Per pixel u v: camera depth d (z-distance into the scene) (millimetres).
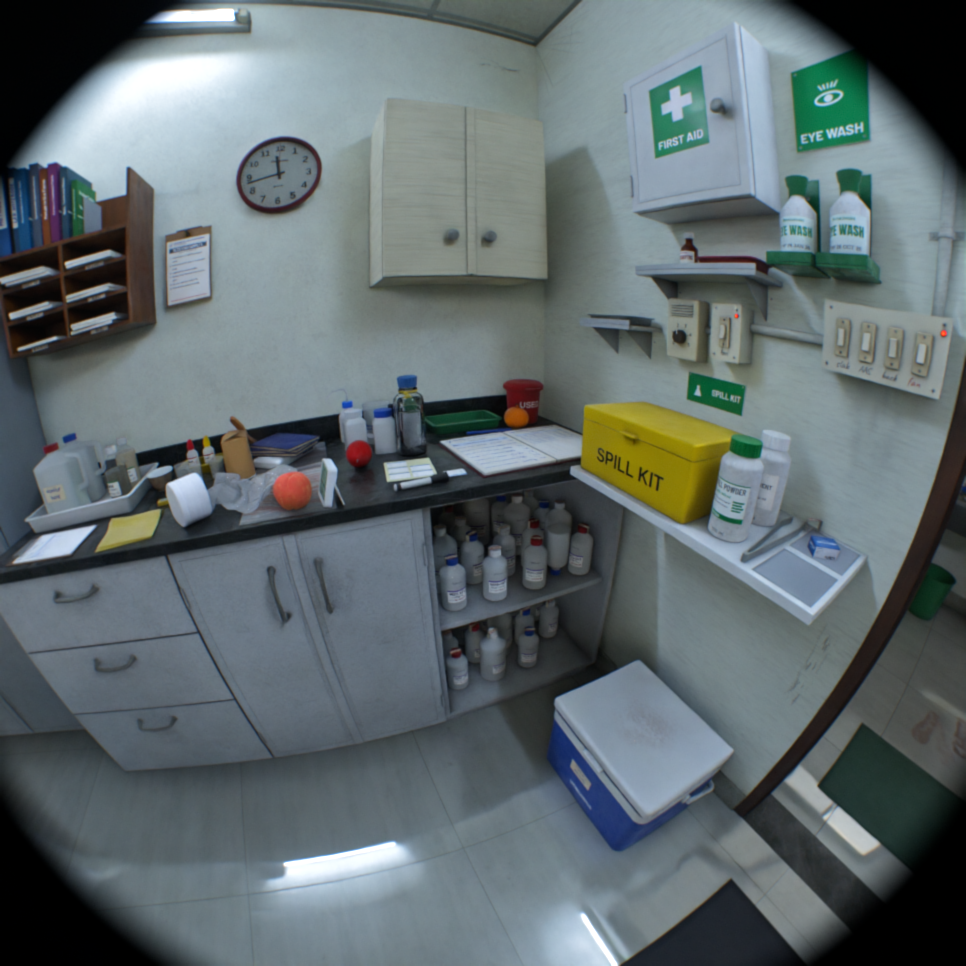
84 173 610
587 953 526
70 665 624
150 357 956
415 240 953
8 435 646
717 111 450
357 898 661
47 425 831
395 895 684
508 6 743
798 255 473
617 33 658
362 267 1154
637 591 1247
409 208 908
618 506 1180
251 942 490
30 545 583
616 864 751
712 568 943
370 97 894
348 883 699
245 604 801
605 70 764
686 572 1035
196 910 522
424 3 717
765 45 383
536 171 984
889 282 396
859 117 318
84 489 776
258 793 919
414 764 1115
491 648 1302
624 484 822
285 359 1167
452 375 1419
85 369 851
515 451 1107
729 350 725
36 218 504
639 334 983
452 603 1153
